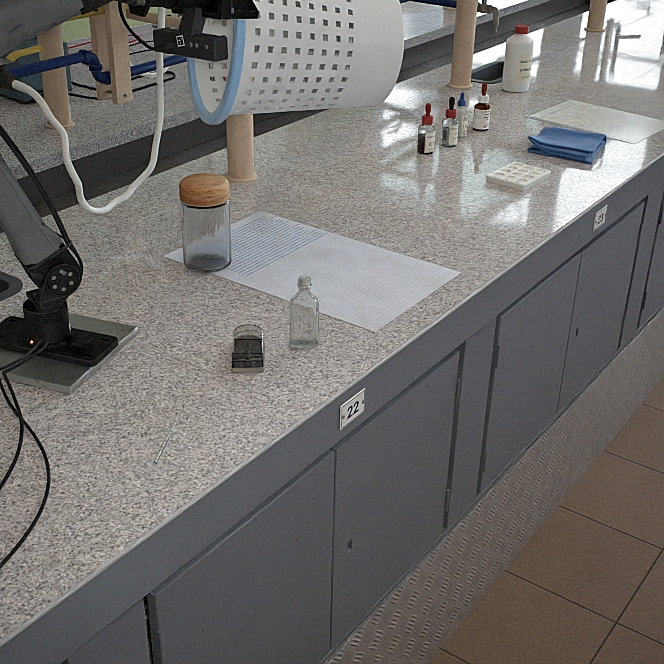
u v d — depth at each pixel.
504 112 2.537
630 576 2.314
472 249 1.782
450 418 1.769
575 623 2.180
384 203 1.969
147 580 1.116
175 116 2.469
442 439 1.768
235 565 1.312
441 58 3.442
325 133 2.355
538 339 2.027
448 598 2.055
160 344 1.459
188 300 1.585
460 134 2.341
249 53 1.450
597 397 2.531
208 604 1.286
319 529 1.480
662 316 2.840
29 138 2.278
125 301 1.577
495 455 2.026
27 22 1.198
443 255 1.756
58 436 1.250
